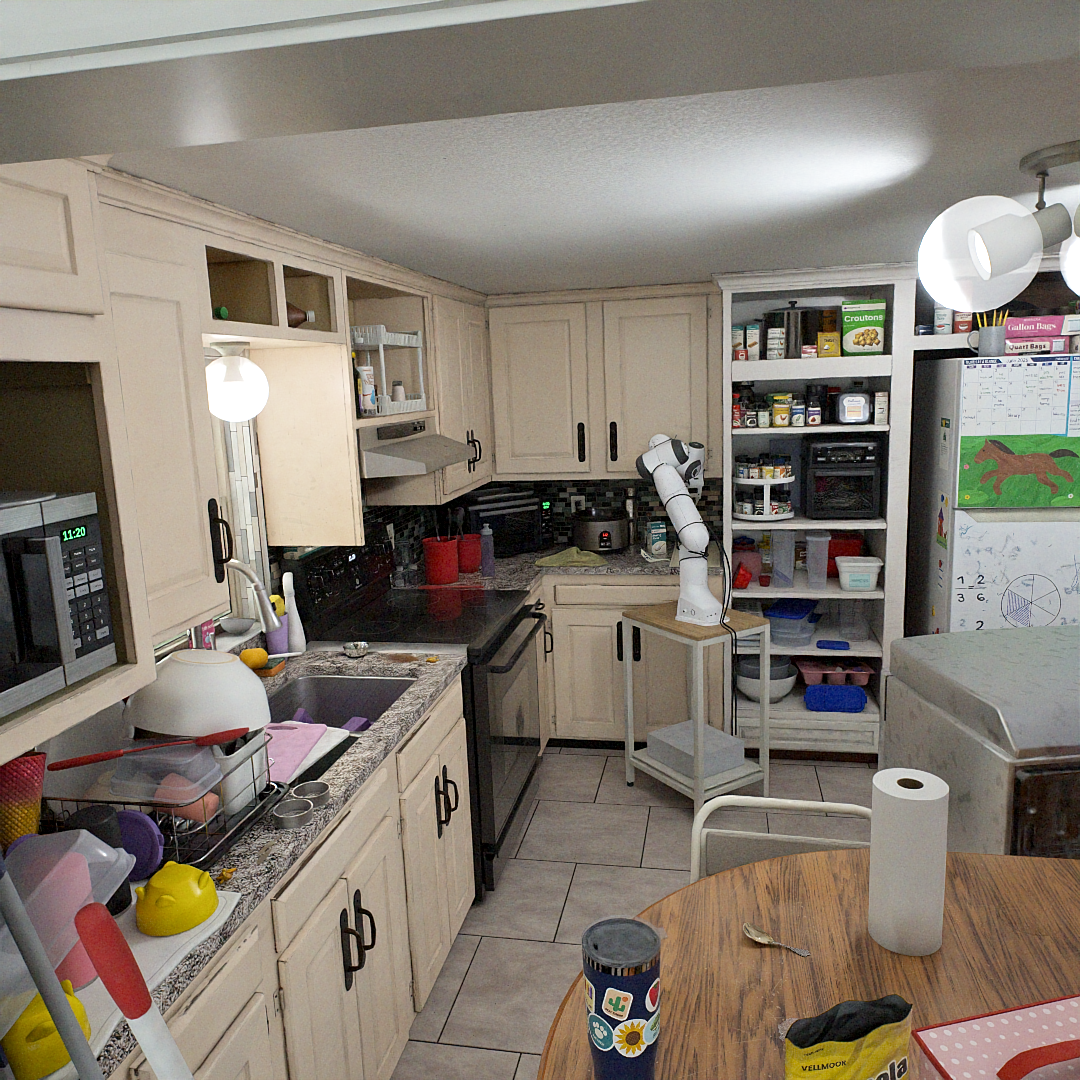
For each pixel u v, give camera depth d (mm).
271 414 2710
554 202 2017
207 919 1398
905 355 3517
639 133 1471
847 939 1518
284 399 2693
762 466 3862
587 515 4345
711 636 3298
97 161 1360
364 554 3307
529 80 414
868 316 3573
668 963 1475
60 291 1271
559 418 4136
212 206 1866
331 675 2694
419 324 3393
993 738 1986
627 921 1161
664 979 1436
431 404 3432
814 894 1652
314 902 1722
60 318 1300
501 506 4146
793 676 3910
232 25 355
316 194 1837
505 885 3070
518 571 3894
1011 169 1860
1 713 1203
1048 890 1637
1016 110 1424
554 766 3998
